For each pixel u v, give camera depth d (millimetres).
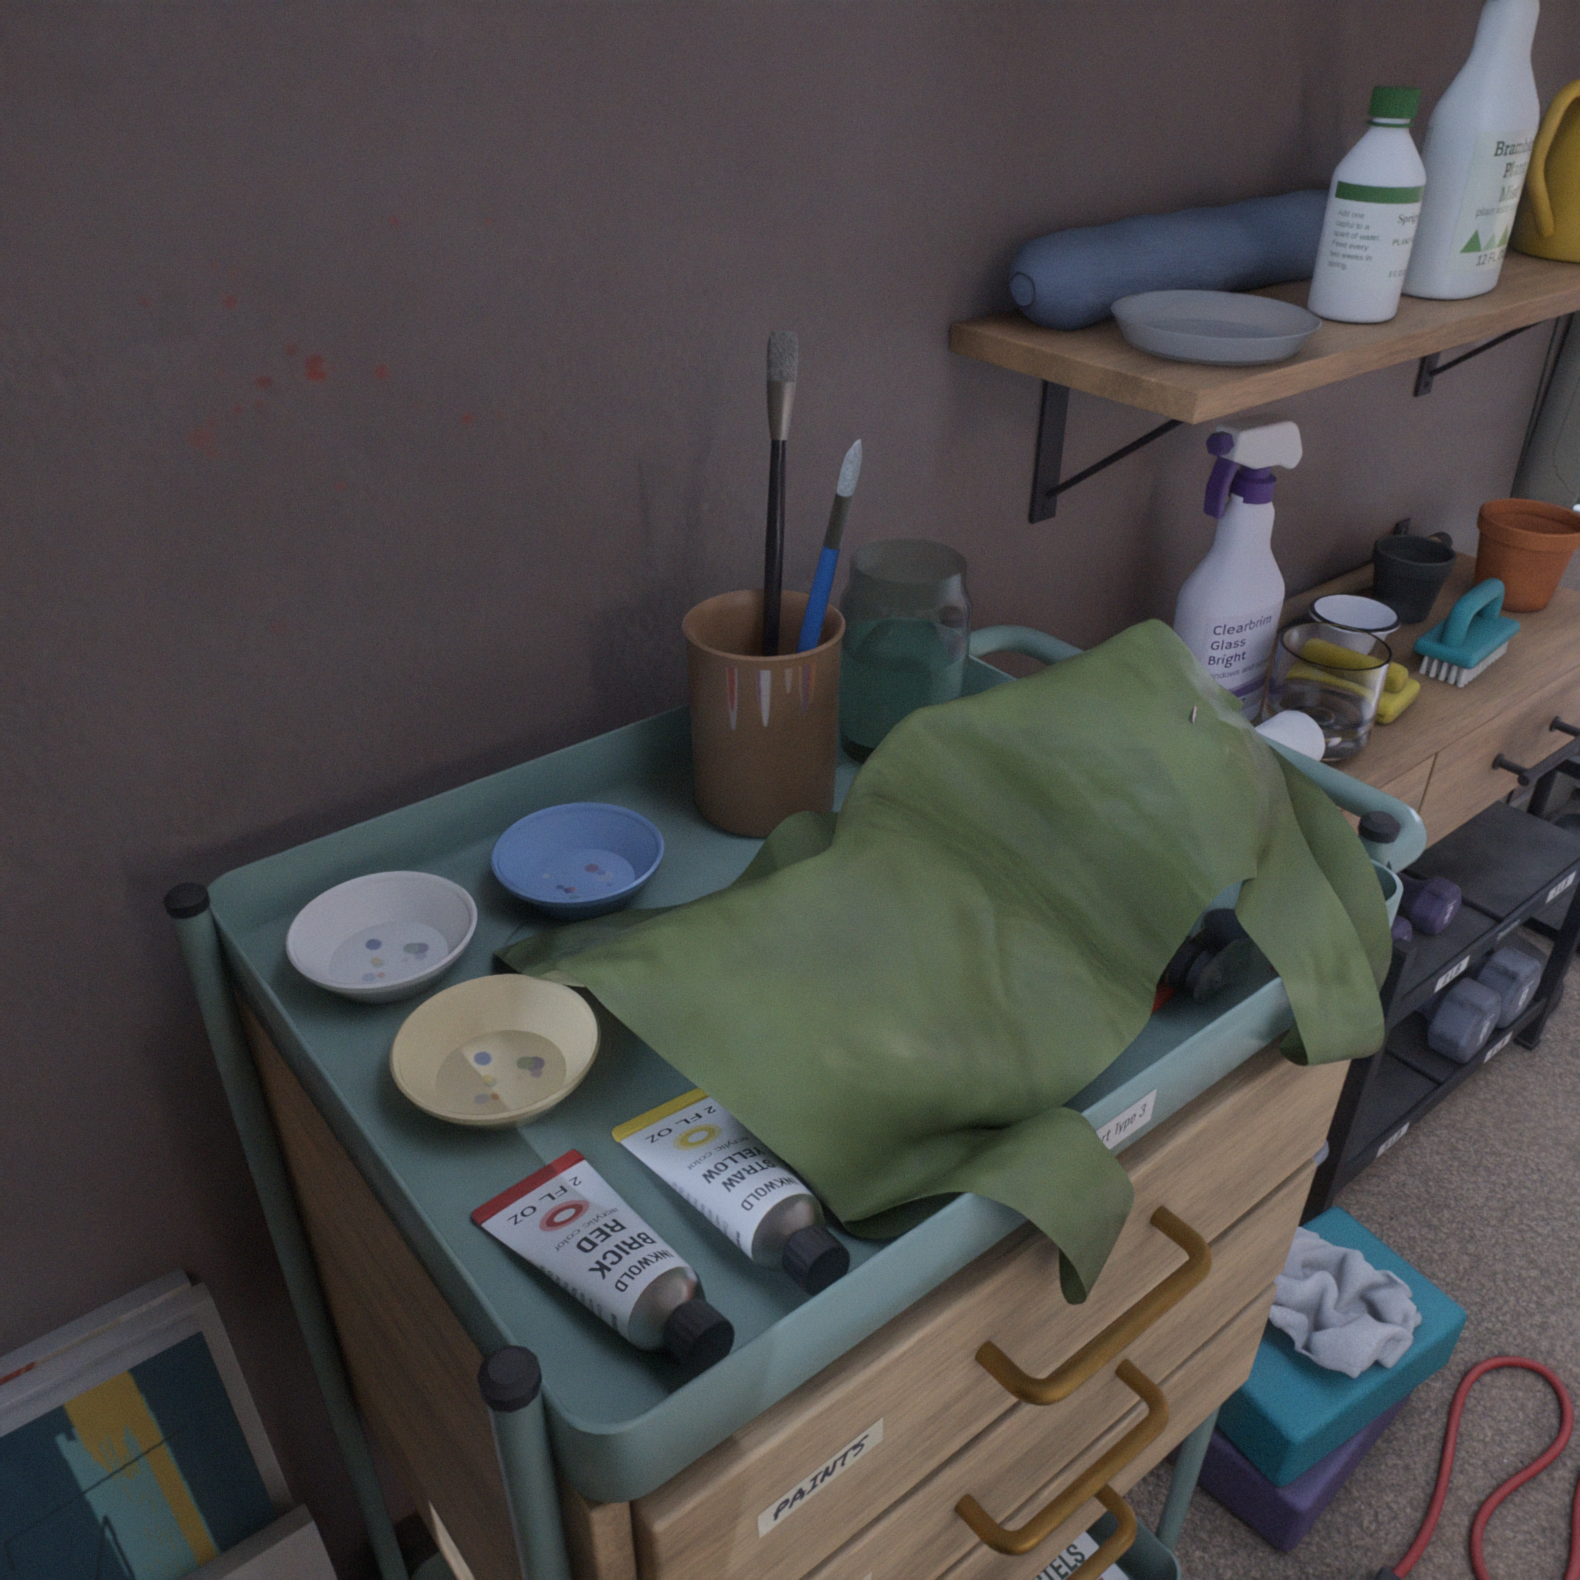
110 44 514
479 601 728
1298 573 1283
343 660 692
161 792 660
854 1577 558
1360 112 1035
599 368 713
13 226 520
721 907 513
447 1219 516
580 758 744
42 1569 730
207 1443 774
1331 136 1025
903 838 546
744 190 721
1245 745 580
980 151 813
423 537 690
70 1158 714
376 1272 589
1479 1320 1333
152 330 568
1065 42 818
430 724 742
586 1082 579
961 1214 478
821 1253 469
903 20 738
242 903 649
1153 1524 1161
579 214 668
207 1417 770
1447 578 1357
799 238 757
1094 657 600
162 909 687
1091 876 599
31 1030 669
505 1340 427
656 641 818
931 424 887
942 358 867
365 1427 960
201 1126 759
